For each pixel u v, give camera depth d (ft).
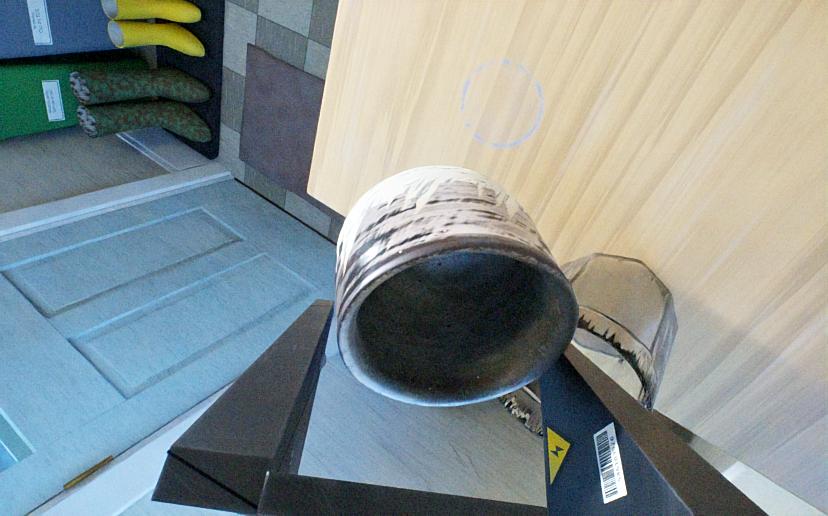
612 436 0.426
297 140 5.537
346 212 1.323
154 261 4.878
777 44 0.700
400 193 0.541
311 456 3.609
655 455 0.380
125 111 5.844
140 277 4.678
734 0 0.708
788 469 0.922
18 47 5.278
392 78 1.080
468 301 0.699
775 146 0.746
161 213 5.483
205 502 0.282
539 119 0.931
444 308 0.703
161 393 3.716
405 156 1.142
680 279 0.900
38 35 5.366
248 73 5.548
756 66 0.723
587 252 0.981
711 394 0.950
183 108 6.278
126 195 5.488
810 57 0.686
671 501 0.340
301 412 0.431
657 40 0.779
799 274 0.793
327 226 5.837
